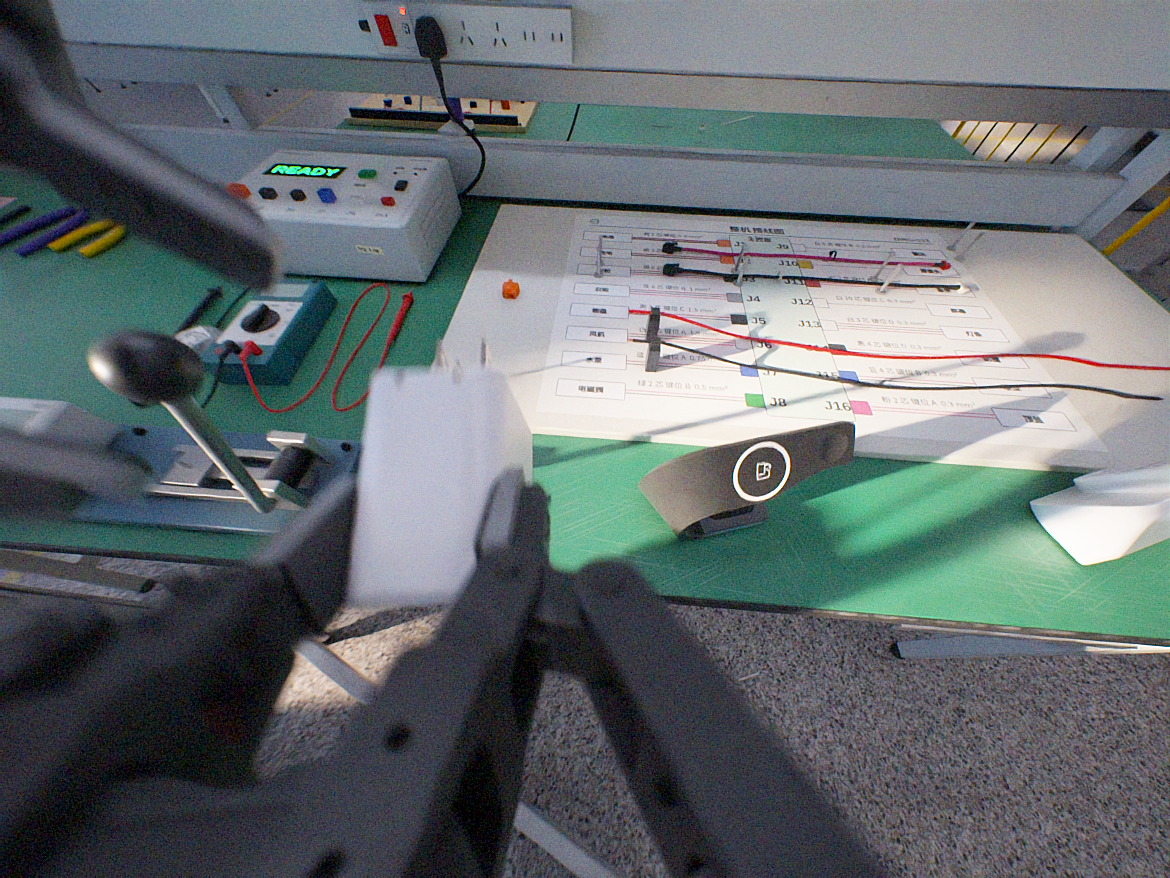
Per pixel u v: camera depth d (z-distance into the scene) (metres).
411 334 0.557
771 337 0.543
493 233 0.682
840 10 0.500
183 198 0.079
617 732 0.057
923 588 0.371
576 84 0.589
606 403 0.472
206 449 0.240
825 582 0.372
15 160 0.076
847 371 0.508
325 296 0.561
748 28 0.519
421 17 0.507
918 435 0.452
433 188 0.614
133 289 0.602
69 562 0.934
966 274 0.634
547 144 0.740
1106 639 0.359
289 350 0.501
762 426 0.456
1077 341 0.548
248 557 0.076
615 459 0.445
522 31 0.518
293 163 0.632
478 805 0.051
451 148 0.681
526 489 0.098
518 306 0.572
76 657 0.054
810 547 0.391
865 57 0.535
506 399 0.106
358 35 0.555
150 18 0.558
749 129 1.060
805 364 0.514
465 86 0.602
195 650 0.051
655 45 0.540
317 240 0.562
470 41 0.531
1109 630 0.353
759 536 0.397
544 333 0.540
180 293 0.599
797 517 0.409
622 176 0.698
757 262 0.645
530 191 0.732
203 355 0.469
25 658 0.050
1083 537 0.377
